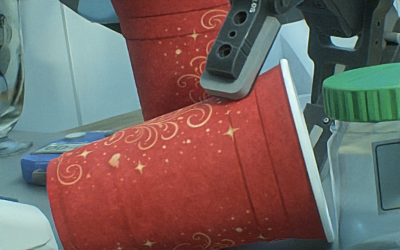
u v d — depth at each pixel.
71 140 0.695
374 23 0.516
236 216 0.451
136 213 0.455
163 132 0.462
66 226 0.463
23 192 0.649
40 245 0.454
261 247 0.482
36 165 0.654
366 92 0.409
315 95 0.536
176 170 0.451
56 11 1.172
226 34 0.462
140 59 0.607
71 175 0.466
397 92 0.405
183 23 0.589
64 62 1.181
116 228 0.459
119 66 1.234
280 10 0.463
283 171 0.440
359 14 0.516
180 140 0.456
